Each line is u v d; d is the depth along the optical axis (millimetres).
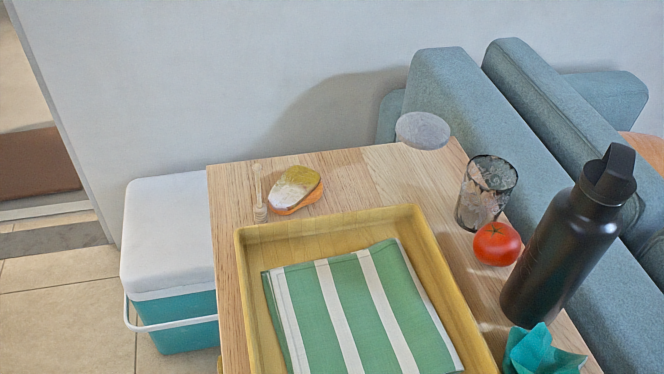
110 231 1540
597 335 617
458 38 1320
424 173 791
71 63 1112
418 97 1085
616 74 1446
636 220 756
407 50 1310
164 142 1341
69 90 1160
